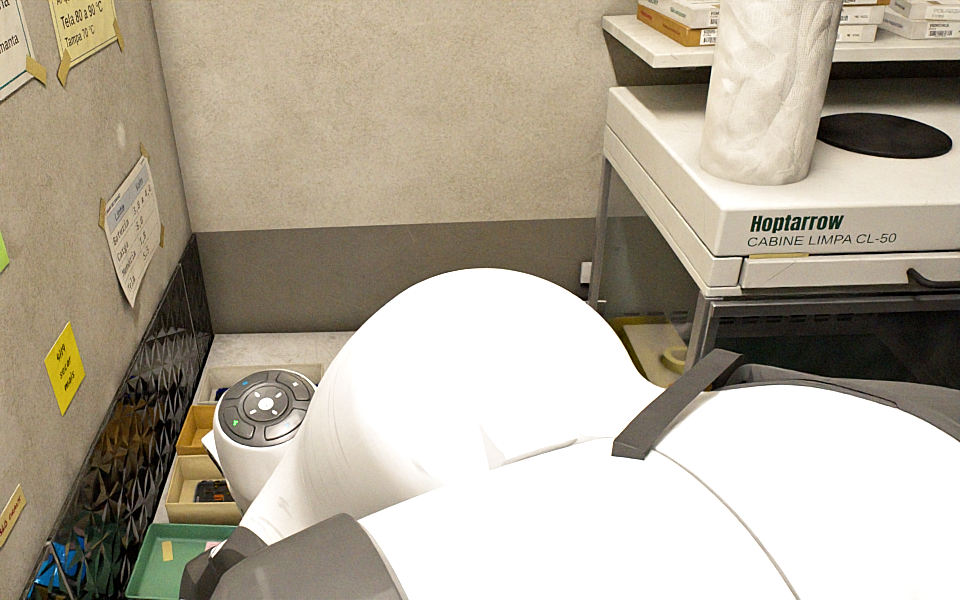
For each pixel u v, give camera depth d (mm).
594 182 1254
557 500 153
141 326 1091
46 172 805
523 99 1198
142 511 1041
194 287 1361
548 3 1120
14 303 727
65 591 790
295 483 326
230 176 1319
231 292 1439
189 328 1320
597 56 1151
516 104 1203
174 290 1237
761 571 132
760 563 133
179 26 1197
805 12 688
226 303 1453
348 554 150
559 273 1347
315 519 311
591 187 1259
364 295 1412
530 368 218
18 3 747
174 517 1042
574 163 1242
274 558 160
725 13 745
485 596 136
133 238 1069
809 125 748
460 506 161
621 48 1141
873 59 874
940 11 870
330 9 1160
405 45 1175
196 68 1229
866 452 154
